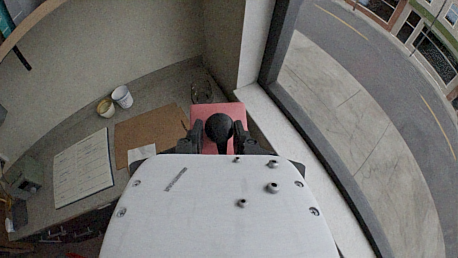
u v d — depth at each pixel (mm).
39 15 91
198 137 129
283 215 53
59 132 476
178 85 668
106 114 522
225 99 642
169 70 663
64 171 400
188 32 571
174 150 117
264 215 52
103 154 466
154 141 520
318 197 395
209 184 66
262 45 454
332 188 409
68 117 477
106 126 539
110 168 454
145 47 517
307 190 68
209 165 82
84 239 730
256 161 89
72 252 717
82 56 367
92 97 517
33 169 307
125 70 539
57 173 387
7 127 201
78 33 298
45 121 389
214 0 413
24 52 161
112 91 561
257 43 437
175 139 531
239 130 140
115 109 585
